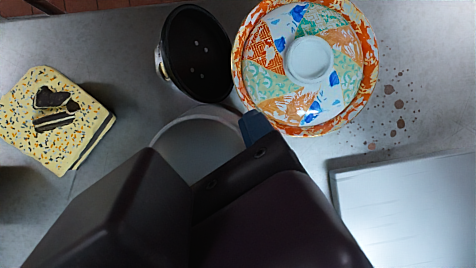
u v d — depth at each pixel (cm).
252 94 20.8
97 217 5.2
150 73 27.9
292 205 5.5
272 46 19.9
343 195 27.5
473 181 27.8
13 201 28.2
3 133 23.7
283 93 20.2
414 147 29.3
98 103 23.9
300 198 5.6
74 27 27.3
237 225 6.0
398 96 28.9
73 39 27.4
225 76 27.0
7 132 23.7
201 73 24.6
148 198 6.0
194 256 6.1
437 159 27.5
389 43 28.5
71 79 27.6
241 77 21.1
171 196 6.9
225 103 28.3
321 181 29.2
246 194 6.8
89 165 28.3
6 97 23.5
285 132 20.8
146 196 6.0
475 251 28.3
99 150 28.2
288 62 19.2
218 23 25.4
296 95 20.2
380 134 29.1
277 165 7.1
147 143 28.3
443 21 28.5
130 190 5.7
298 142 28.8
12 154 27.9
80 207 6.6
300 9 20.1
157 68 23.3
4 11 129.0
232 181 7.8
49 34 27.3
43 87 23.2
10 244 28.5
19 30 27.1
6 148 27.9
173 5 27.5
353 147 29.1
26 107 23.5
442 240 28.1
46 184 28.2
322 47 19.6
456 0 28.4
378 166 27.4
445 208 27.9
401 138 29.2
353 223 27.7
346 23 20.5
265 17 20.5
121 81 27.8
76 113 23.6
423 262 28.2
